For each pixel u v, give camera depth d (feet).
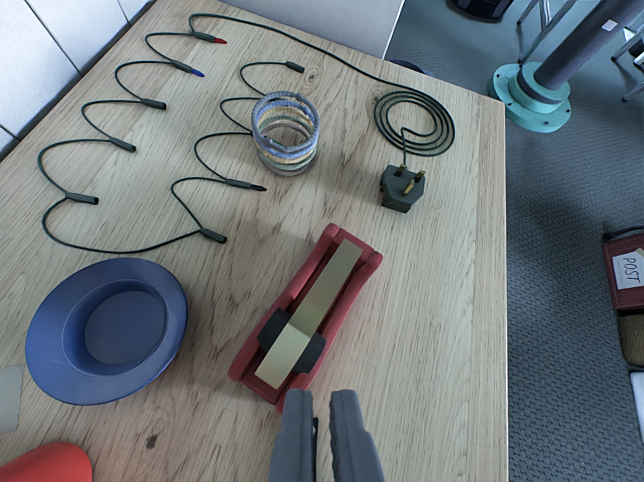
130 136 0.941
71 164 0.869
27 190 0.816
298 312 0.605
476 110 1.303
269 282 0.835
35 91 0.899
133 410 0.665
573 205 4.611
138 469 0.627
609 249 4.259
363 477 0.236
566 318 3.777
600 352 3.671
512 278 3.871
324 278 0.794
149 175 0.899
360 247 0.732
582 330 3.750
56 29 0.903
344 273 0.810
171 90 1.043
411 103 1.244
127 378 0.634
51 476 0.516
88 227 0.806
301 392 0.340
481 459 0.753
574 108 5.660
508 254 4.013
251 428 0.692
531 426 3.167
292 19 1.296
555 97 4.892
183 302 0.703
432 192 1.073
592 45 4.230
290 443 0.266
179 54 1.118
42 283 0.733
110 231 0.812
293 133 1.065
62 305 0.665
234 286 0.814
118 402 0.666
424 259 0.956
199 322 0.762
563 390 3.390
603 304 3.967
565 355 3.569
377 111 1.188
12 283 0.721
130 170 0.895
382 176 1.009
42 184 0.830
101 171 0.877
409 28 5.729
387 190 0.941
